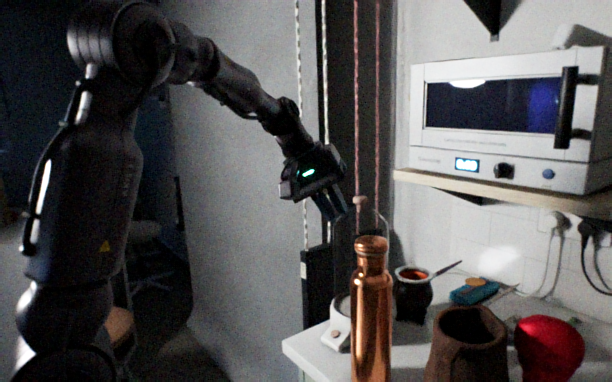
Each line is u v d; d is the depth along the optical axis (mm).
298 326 1573
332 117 1586
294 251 1499
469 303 1007
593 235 909
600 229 896
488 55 1043
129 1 334
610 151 699
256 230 1721
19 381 329
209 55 433
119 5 329
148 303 2939
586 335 881
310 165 633
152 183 3896
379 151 1415
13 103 4703
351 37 1427
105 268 359
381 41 1321
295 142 622
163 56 362
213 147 1934
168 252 3830
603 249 903
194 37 410
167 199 3588
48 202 334
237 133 1704
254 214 1710
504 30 1000
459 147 842
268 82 1441
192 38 403
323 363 830
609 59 628
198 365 2240
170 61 373
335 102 1557
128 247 3523
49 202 333
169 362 2277
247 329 1985
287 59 1322
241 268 1915
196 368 2216
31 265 336
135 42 332
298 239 1461
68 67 4949
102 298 362
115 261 369
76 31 339
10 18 4552
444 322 673
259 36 1436
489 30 1000
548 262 1005
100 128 343
